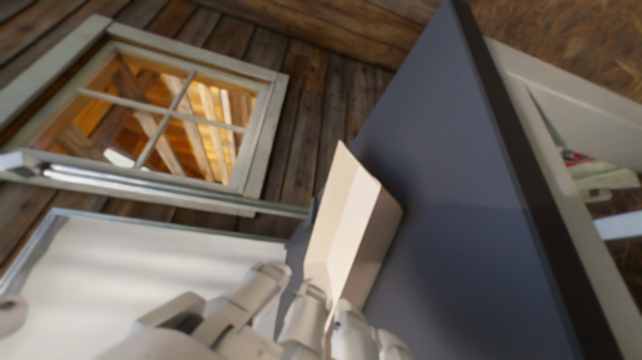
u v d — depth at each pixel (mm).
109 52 1194
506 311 81
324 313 77
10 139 876
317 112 1434
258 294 65
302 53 1674
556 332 67
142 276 744
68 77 1053
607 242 477
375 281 176
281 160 1188
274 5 1547
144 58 1277
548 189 91
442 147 132
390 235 159
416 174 152
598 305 72
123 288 718
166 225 808
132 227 802
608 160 232
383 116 226
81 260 721
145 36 1271
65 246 721
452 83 135
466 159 113
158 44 1273
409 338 127
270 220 1023
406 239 148
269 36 1652
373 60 1846
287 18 1613
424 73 167
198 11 1545
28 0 1173
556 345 66
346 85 1652
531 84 162
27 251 667
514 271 81
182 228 819
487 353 85
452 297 105
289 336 54
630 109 201
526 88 164
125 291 718
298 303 77
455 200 114
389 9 1526
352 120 1504
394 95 211
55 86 1008
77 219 764
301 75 1553
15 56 1024
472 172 108
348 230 255
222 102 4154
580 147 217
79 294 686
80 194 852
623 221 444
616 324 84
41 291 665
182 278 777
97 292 700
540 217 82
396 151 185
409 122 174
